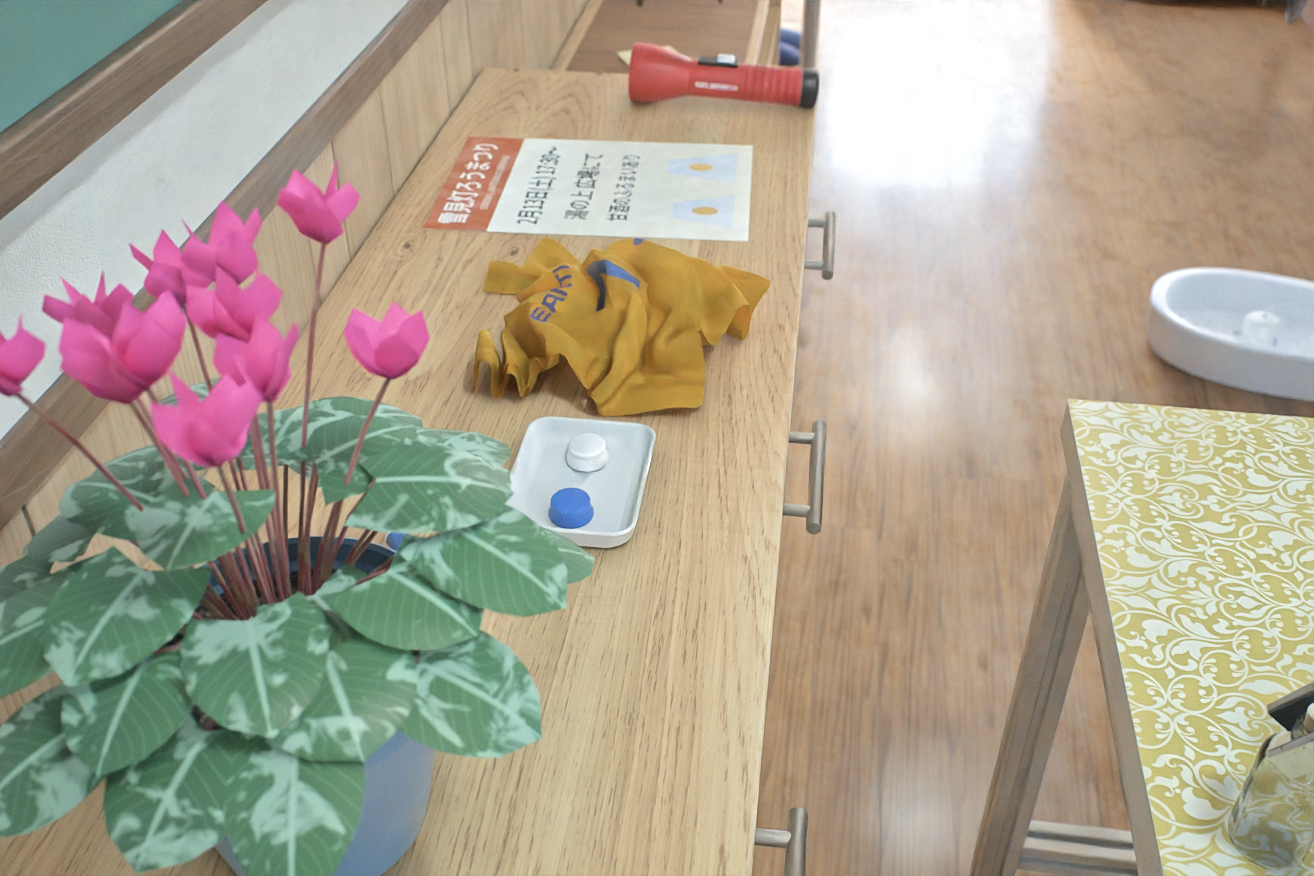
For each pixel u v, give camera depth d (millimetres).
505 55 1591
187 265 498
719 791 647
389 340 475
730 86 1360
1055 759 1625
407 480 519
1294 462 935
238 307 447
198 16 763
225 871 609
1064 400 2277
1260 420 978
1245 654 779
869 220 2852
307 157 980
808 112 1371
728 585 770
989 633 1807
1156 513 888
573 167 1257
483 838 624
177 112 791
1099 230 2811
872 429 2207
